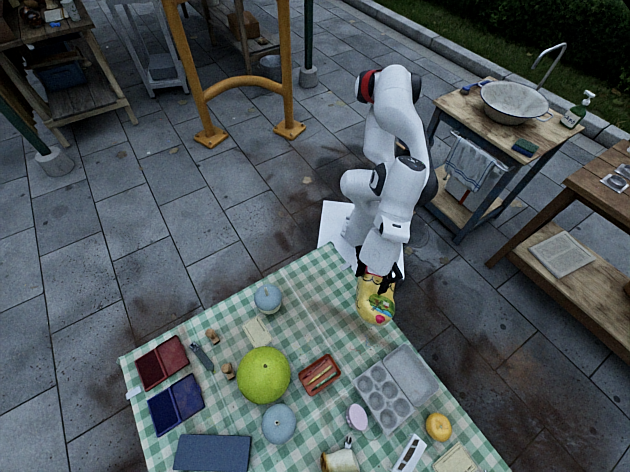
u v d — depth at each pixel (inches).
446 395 33.21
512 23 133.61
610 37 107.58
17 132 103.44
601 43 111.19
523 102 60.49
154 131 104.02
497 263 75.06
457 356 62.45
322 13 162.84
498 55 127.88
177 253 76.26
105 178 91.09
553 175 92.96
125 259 75.19
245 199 86.51
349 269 42.07
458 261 75.34
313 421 31.78
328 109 111.76
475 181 61.14
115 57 133.68
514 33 133.18
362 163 95.21
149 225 81.15
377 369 34.30
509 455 53.05
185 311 67.69
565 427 55.40
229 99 115.24
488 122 58.95
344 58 134.26
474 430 31.37
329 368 34.35
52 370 60.60
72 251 76.42
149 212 83.69
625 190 46.68
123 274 72.82
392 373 34.39
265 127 105.40
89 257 75.45
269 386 29.33
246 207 84.81
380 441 30.80
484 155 56.76
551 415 56.52
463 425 31.61
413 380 33.98
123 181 90.41
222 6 139.39
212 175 91.91
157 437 30.64
